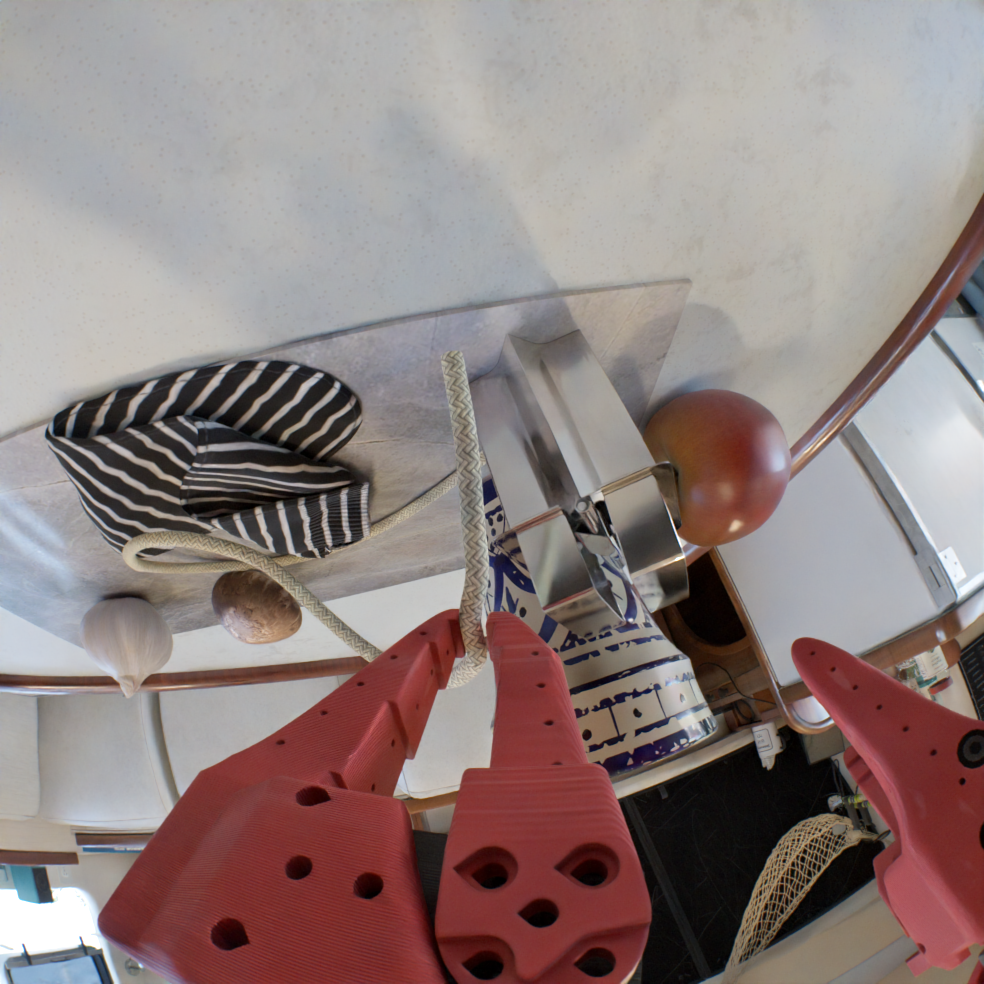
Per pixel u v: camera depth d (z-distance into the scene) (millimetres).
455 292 144
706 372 211
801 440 299
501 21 80
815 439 289
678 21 83
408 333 149
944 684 732
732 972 954
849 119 109
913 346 215
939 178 130
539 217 128
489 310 150
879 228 153
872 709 88
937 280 183
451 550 287
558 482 139
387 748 86
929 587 656
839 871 1240
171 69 68
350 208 112
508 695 86
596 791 52
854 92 100
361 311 140
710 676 1752
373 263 127
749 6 78
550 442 140
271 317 132
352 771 72
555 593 122
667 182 126
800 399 256
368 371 157
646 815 1584
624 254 146
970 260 162
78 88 61
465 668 120
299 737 78
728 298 173
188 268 110
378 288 135
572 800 51
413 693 95
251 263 116
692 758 1675
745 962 1080
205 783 62
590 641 177
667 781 1674
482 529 107
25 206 76
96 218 88
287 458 166
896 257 169
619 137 111
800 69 94
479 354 165
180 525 184
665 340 182
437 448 202
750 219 142
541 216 128
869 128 112
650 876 1403
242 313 127
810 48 88
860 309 197
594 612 134
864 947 900
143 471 151
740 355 206
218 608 227
